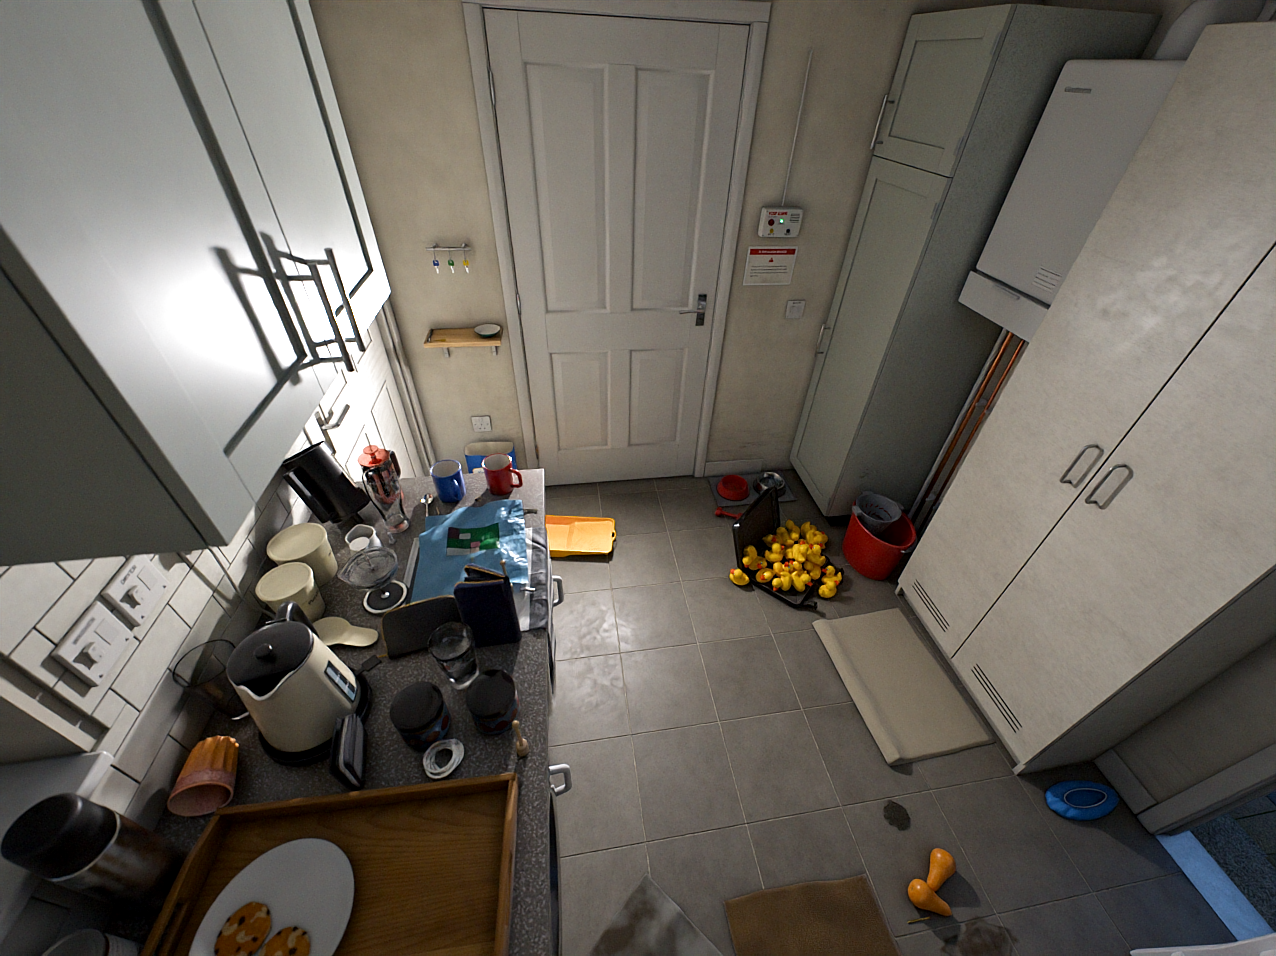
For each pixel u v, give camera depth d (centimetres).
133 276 46.8
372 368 196.4
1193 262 116.0
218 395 57.1
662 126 186.9
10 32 37.5
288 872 75.5
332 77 163.5
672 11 165.7
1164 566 126.1
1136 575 132.6
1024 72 150.3
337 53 160.1
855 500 246.8
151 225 49.4
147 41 50.6
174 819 81.4
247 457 60.3
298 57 81.9
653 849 156.4
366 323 100.5
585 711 188.6
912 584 221.8
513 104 175.5
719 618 222.8
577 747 178.6
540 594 117.9
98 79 44.6
